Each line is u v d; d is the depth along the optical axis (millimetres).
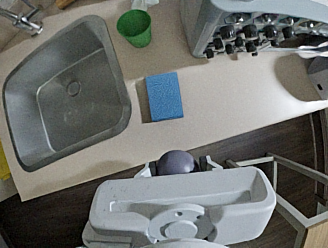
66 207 1474
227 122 313
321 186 1033
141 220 141
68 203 1459
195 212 130
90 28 323
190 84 306
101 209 160
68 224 1524
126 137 345
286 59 260
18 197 1571
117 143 351
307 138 1052
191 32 221
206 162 214
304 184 1138
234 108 305
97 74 457
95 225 144
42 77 440
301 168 694
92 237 147
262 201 121
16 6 212
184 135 330
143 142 343
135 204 163
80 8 284
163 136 336
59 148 528
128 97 322
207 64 292
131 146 348
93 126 495
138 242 149
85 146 357
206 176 175
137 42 263
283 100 284
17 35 312
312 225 307
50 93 488
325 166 936
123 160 357
